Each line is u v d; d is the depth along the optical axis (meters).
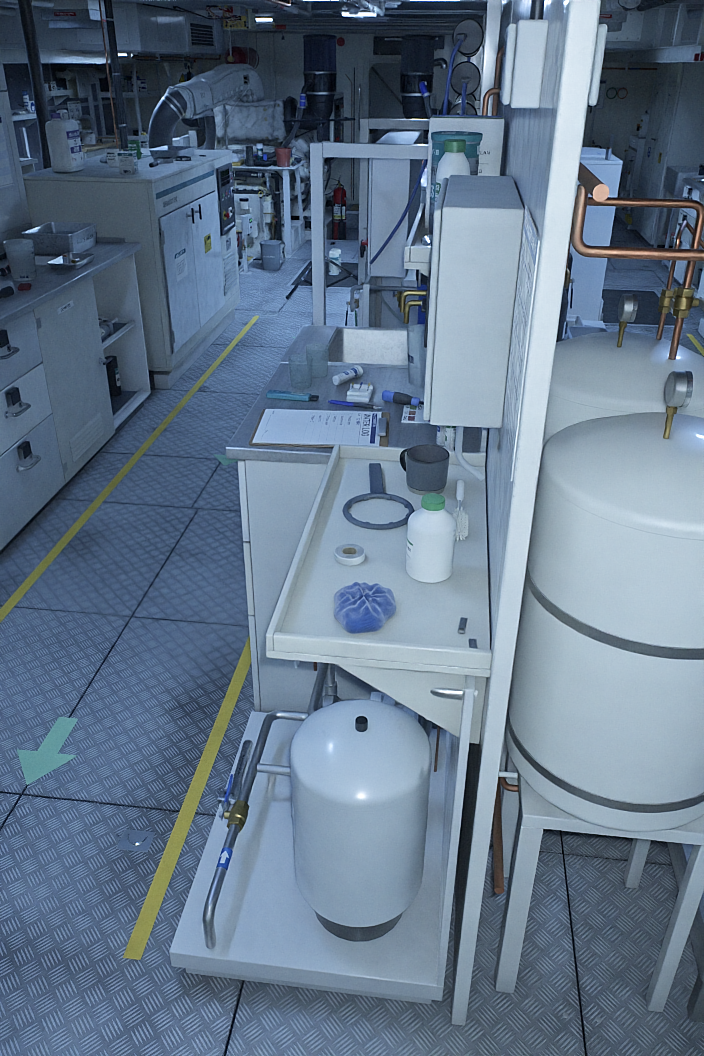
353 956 1.663
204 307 5.184
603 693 1.260
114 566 3.120
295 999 1.686
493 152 1.897
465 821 1.668
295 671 2.213
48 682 2.536
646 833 1.425
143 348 4.387
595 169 3.796
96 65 9.866
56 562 3.141
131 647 2.691
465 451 1.892
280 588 2.083
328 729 1.523
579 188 1.023
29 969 1.736
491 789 1.309
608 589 1.179
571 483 1.185
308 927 1.718
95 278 4.230
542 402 0.984
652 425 1.280
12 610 2.865
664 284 7.208
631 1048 1.608
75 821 2.074
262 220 7.908
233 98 8.096
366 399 2.152
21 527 3.191
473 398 1.321
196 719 2.399
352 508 1.646
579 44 0.801
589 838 2.043
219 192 5.339
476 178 1.481
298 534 1.997
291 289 6.932
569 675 1.289
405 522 1.583
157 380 4.784
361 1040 1.616
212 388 4.822
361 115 10.586
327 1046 1.606
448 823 1.554
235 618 2.836
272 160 7.903
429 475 1.667
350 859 1.511
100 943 1.789
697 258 1.044
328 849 1.516
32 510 3.267
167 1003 1.676
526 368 0.972
